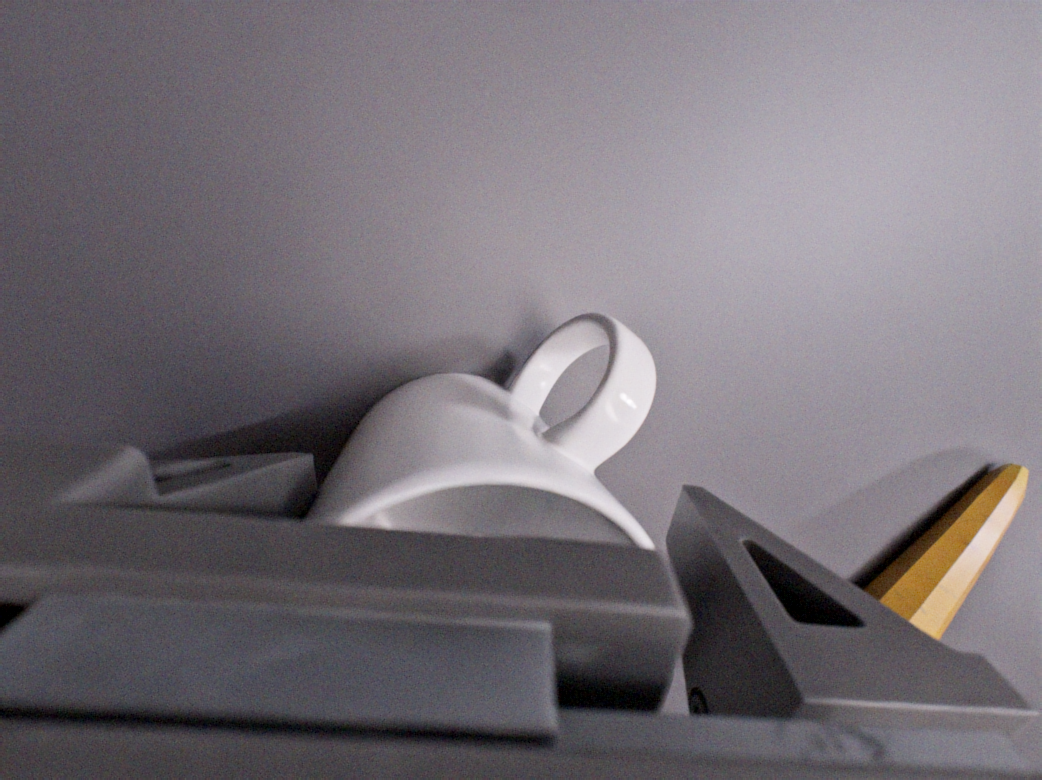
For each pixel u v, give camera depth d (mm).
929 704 57
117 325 146
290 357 158
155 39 133
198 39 135
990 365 225
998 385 229
